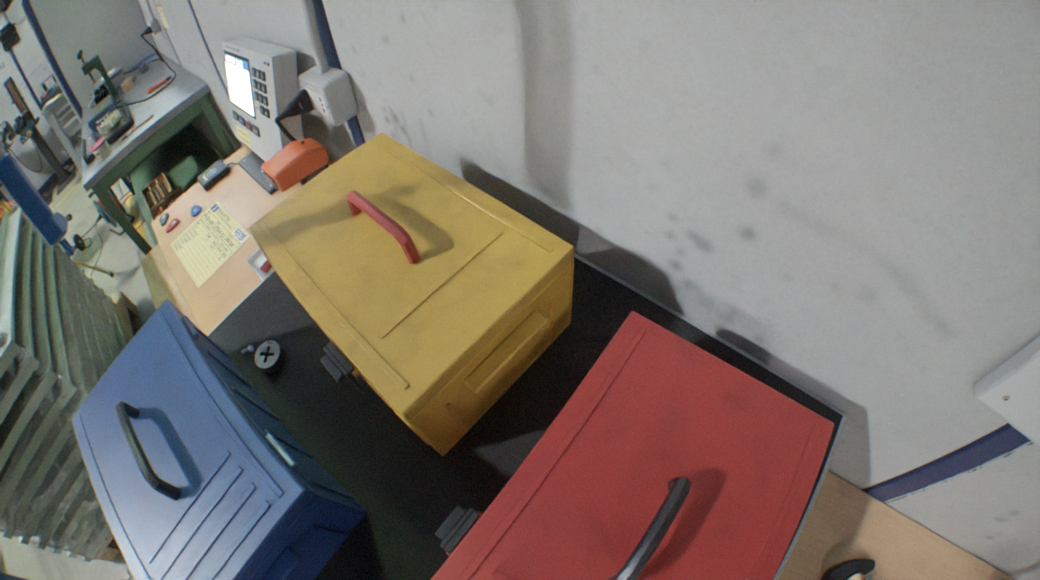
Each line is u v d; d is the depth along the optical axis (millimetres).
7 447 480
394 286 353
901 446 391
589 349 468
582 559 250
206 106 1389
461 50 415
